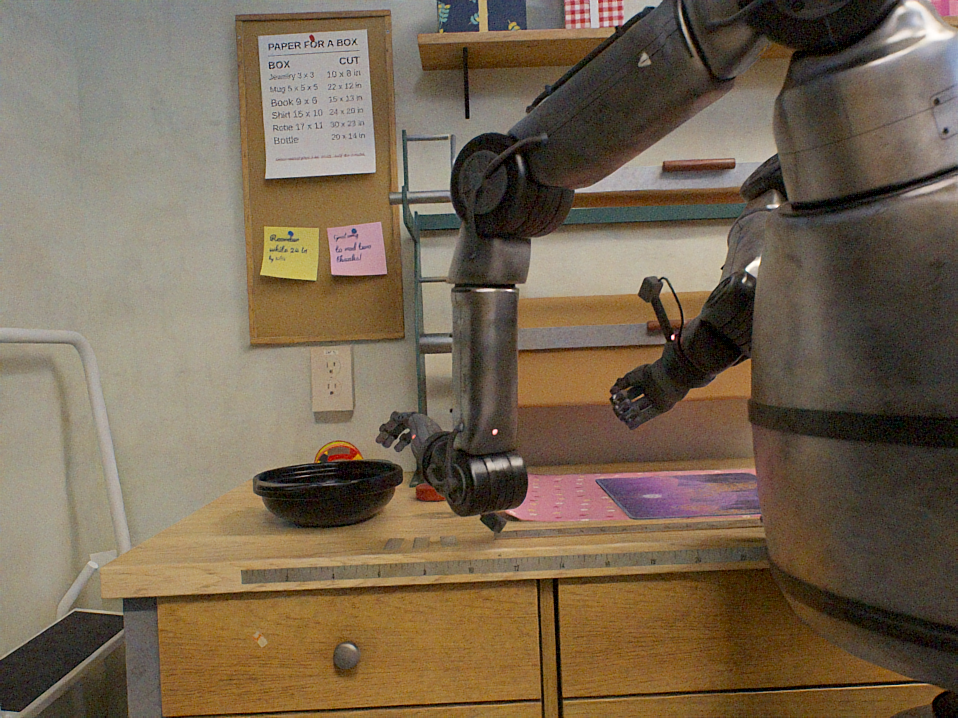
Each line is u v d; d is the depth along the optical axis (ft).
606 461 4.836
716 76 2.028
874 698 2.959
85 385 4.696
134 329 4.778
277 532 3.287
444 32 4.406
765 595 2.948
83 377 4.675
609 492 3.819
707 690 2.982
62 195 4.519
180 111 4.768
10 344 3.948
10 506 3.892
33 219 4.205
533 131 2.316
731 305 2.587
